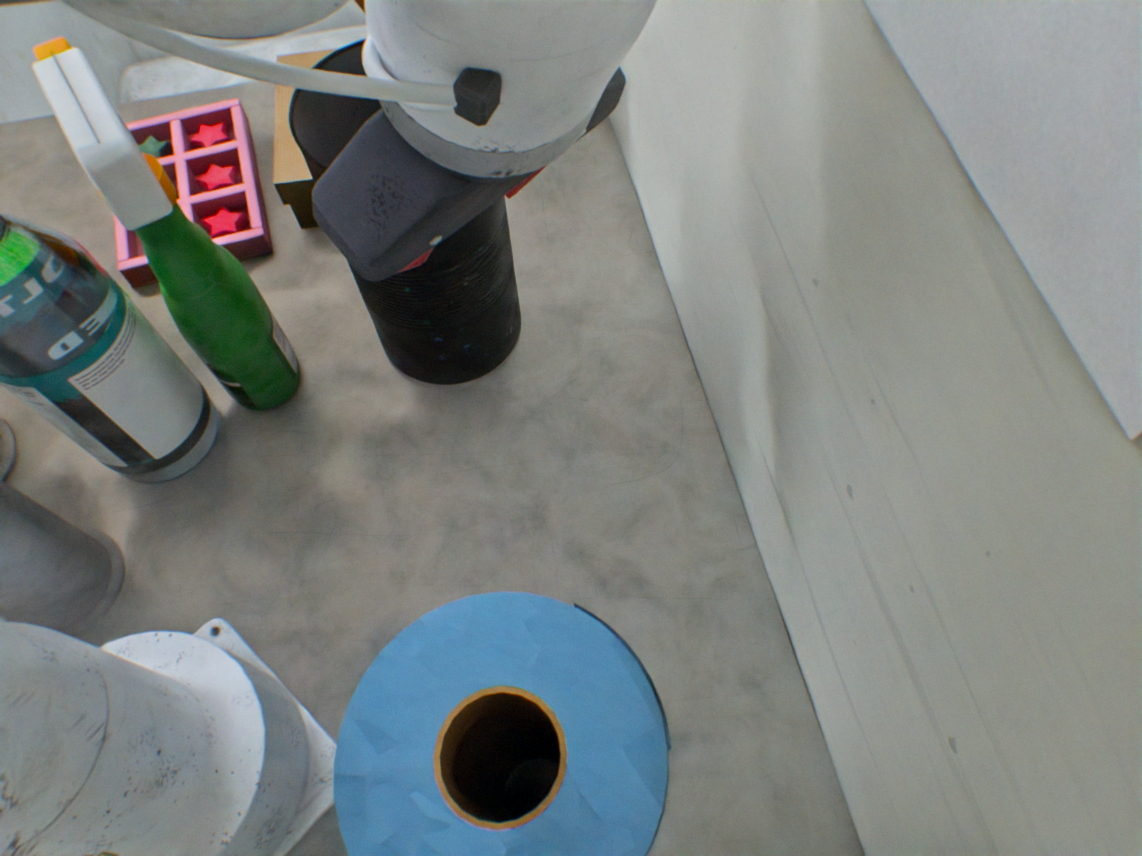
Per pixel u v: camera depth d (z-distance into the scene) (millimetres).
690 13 426
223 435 549
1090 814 230
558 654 270
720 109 411
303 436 547
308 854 432
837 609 393
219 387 567
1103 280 178
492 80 204
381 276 330
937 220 244
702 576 496
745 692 464
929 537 289
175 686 374
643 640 479
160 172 415
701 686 466
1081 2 168
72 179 661
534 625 275
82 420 449
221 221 615
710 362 528
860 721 394
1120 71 162
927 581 297
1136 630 197
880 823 396
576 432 543
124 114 694
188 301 464
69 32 1098
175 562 509
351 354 576
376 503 523
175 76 1230
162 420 484
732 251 438
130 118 691
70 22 1108
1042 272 196
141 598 499
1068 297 189
